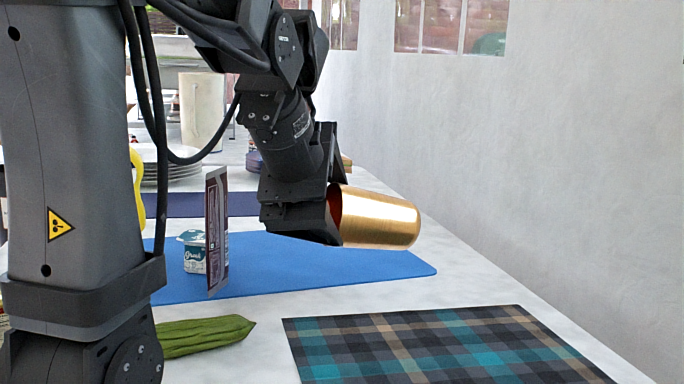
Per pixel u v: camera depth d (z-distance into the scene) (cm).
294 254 97.6
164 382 59.8
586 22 107.1
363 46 254.1
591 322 108.0
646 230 95.4
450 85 167.1
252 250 98.6
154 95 33.5
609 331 103.6
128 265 34.1
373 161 240.8
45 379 33.2
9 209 32.5
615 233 101.5
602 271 104.7
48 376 33.2
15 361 33.9
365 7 250.8
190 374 61.5
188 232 89.1
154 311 75.5
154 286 35.8
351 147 272.7
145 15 32.3
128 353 34.0
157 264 35.8
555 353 68.6
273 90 55.3
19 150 31.5
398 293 84.3
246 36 42.7
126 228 33.6
